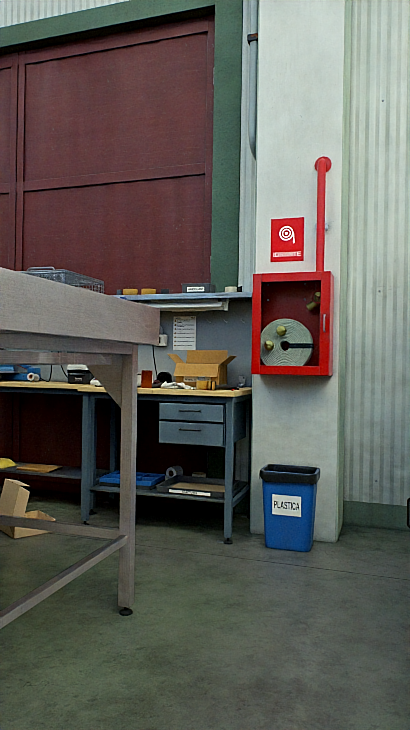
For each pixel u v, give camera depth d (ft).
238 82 12.638
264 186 11.134
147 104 13.726
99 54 14.140
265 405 11.116
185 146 13.382
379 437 11.699
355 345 11.858
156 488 11.573
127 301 6.542
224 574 8.983
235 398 10.733
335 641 6.857
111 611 7.581
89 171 14.208
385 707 5.544
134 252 13.802
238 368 12.539
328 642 6.829
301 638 6.918
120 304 6.372
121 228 13.942
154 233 13.661
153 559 9.615
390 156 11.622
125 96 13.921
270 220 11.094
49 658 6.356
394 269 11.595
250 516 11.227
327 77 10.748
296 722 5.289
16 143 14.865
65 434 14.411
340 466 11.055
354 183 11.851
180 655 6.468
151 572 9.017
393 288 11.597
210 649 6.615
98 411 14.138
